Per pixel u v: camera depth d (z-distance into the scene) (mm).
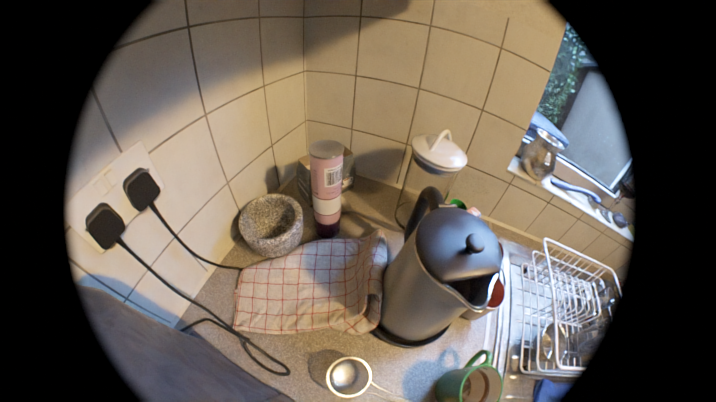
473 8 230
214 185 346
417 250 218
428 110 429
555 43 189
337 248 436
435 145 345
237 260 416
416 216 359
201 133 277
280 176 559
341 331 326
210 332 298
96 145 117
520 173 418
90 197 119
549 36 188
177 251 291
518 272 425
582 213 360
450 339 323
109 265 158
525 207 459
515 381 240
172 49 160
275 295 362
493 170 447
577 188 371
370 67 411
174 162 245
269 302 354
